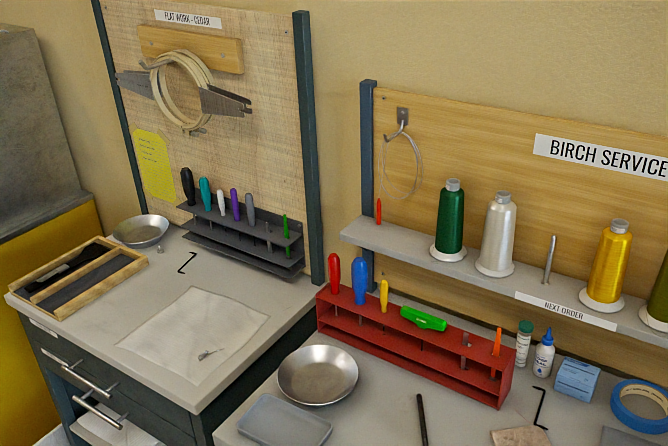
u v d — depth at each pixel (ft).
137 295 4.709
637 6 2.751
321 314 4.017
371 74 3.723
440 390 3.580
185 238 5.398
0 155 5.457
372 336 3.827
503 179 3.388
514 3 3.049
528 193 3.340
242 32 3.989
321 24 3.764
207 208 4.886
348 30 3.673
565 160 3.133
